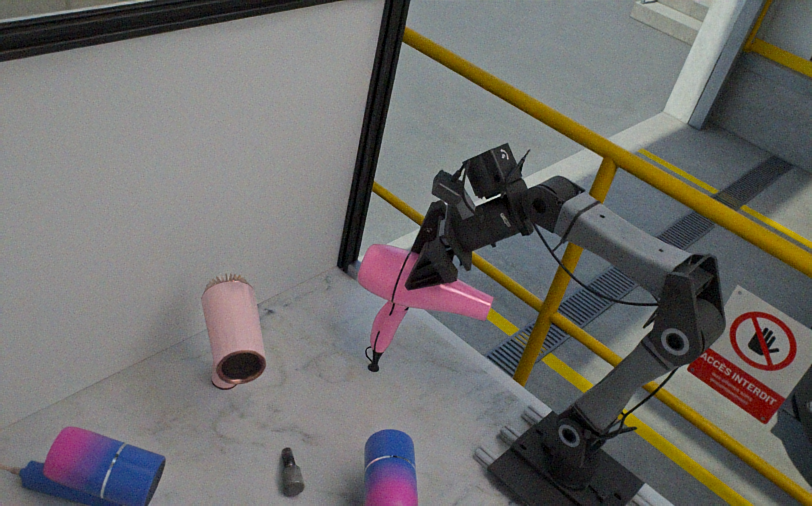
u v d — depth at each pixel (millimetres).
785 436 3451
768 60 5640
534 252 4203
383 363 1389
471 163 1119
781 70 5553
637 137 5585
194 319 1331
